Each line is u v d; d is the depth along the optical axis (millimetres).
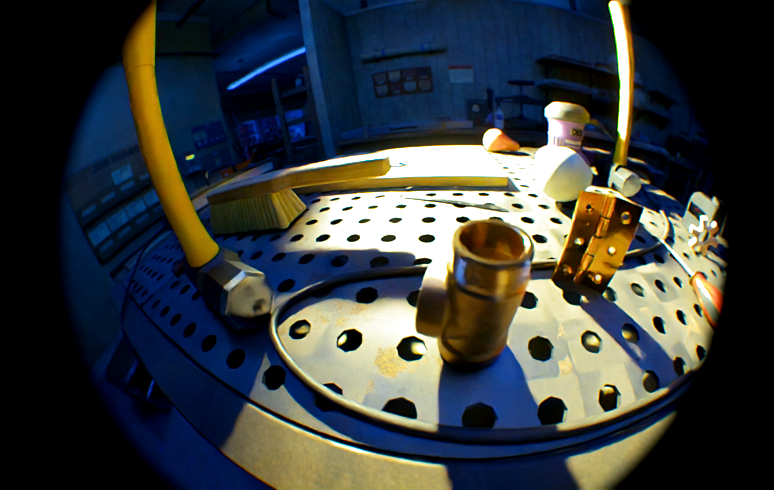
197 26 1087
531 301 251
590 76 1292
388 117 2209
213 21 1272
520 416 68
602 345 81
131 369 420
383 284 165
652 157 1036
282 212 268
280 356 108
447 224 231
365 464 61
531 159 460
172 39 882
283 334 131
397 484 52
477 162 379
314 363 111
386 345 119
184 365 99
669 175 1370
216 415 73
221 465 390
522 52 1443
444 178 326
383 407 87
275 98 1586
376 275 169
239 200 269
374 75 1937
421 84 1913
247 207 269
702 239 86
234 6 1202
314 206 336
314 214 306
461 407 81
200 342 121
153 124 71
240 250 245
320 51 1324
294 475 53
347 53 1798
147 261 270
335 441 72
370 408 82
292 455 62
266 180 244
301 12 1045
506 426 66
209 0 845
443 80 1852
